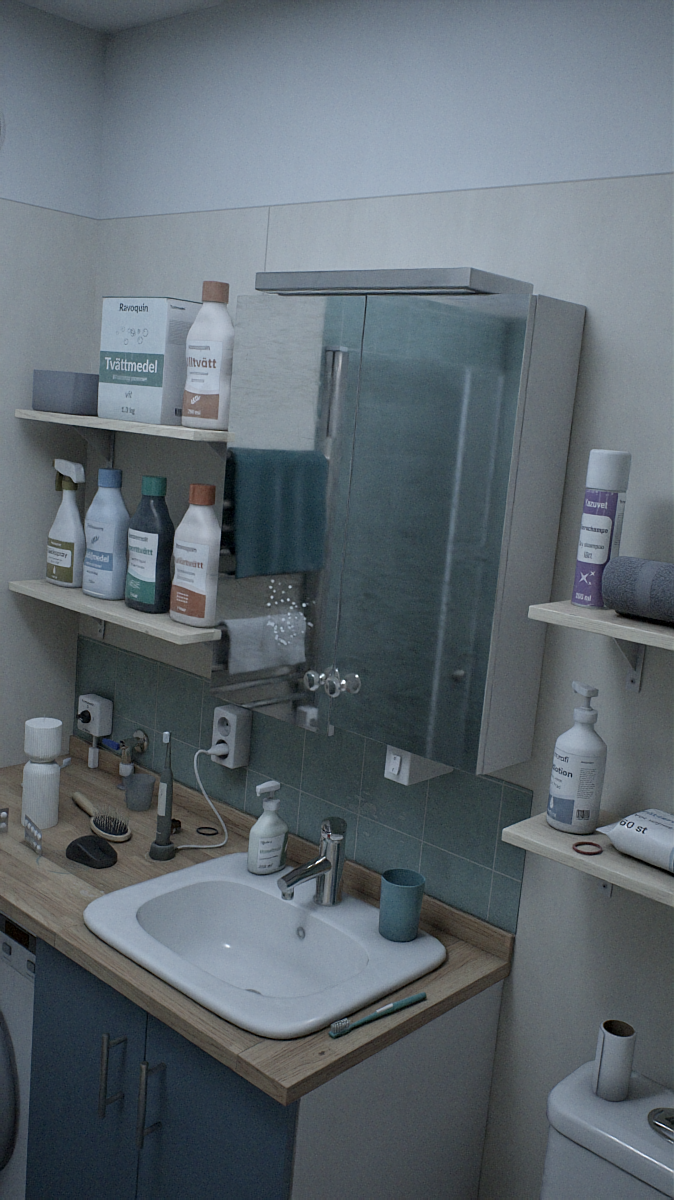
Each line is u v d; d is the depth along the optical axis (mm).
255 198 2062
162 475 2304
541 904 1738
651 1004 1619
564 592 1671
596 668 1643
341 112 1905
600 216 1589
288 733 2096
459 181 1750
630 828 1451
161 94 2223
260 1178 1476
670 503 1546
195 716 2280
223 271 2135
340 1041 1510
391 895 1757
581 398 1629
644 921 1618
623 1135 1462
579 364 1628
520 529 1587
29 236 2280
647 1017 1625
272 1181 1460
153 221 2268
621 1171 1456
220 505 2187
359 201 1892
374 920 1837
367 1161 1587
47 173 2284
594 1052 1690
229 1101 1509
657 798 1590
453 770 1834
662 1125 1477
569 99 1609
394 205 1841
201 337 1982
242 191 2084
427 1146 1706
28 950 1911
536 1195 1782
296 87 1973
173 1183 1609
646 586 1385
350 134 1895
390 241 1852
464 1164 1806
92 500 2478
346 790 2003
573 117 1607
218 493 2189
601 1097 1536
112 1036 1689
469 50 1720
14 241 2257
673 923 1587
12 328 2288
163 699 2349
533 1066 1769
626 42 1544
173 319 2041
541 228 1655
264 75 2025
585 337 1618
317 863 1847
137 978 1626
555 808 1541
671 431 1538
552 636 1691
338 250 1932
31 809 2129
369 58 1856
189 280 2204
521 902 1763
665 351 1536
